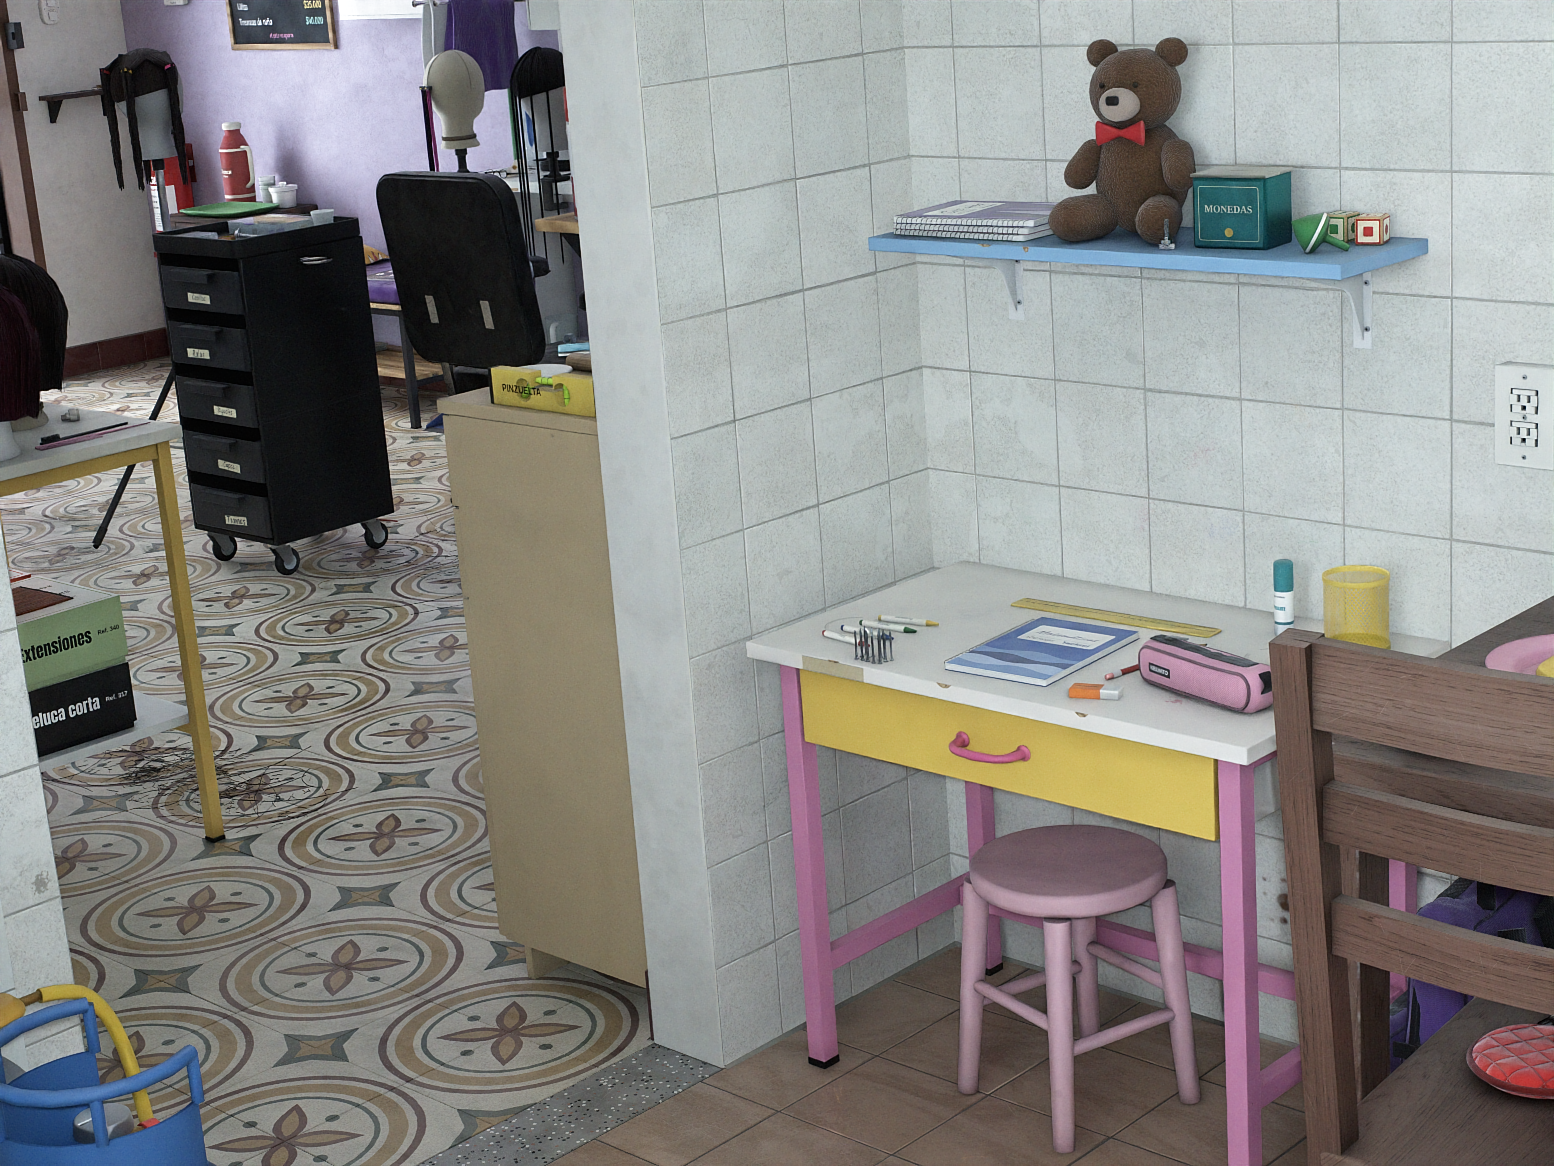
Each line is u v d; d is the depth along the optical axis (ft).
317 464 20.477
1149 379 10.947
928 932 12.456
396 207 19.267
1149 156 10.260
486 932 13.201
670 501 10.791
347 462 20.695
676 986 11.584
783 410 11.177
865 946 11.519
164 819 15.216
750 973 11.529
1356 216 9.894
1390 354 10.095
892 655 10.585
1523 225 9.562
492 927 13.259
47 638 13.947
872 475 11.676
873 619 11.111
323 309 20.311
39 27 29.427
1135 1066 11.226
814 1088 11.245
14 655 8.552
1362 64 9.862
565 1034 11.960
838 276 11.319
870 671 10.443
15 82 29.290
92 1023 7.173
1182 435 10.897
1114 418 11.128
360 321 20.596
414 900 13.696
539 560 11.680
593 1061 11.663
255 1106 11.468
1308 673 6.872
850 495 11.584
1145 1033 11.531
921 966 12.406
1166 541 11.098
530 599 11.798
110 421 14.392
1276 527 10.678
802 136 11.025
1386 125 9.856
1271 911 11.202
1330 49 9.944
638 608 11.110
